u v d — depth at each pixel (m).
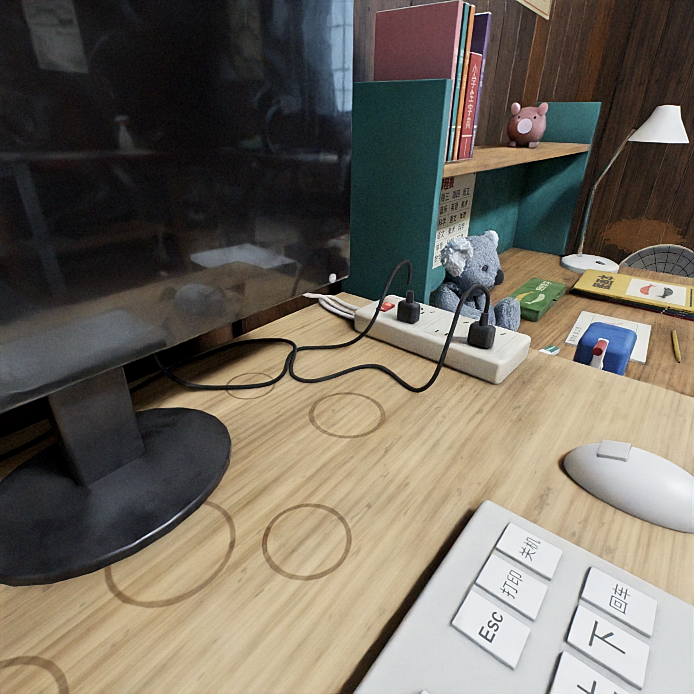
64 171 0.222
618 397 0.452
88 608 0.252
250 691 0.217
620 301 0.995
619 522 0.311
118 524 0.292
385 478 0.346
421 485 0.340
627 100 2.018
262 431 0.396
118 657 0.230
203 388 0.451
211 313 0.321
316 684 0.220
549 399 0.447
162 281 0.282
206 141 0.277
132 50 0.229
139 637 0.239
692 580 0.273
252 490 0.333
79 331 0.251
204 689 0.217
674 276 1.188
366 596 0.261
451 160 0.657
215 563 0.279
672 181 2.019
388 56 0.624
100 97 0.224
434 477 0.348
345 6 0.332
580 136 1.210
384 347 0.544
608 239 2.264
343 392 0.454
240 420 0.410
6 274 0.216
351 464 0.360
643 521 0.312
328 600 0.258
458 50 0.580
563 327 0.886
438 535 0.300
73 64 0.211
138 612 0.251
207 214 0.293
